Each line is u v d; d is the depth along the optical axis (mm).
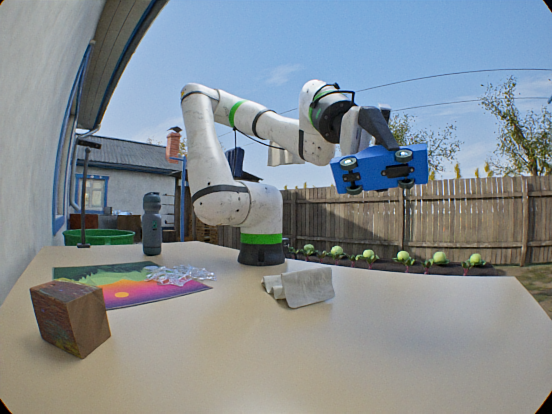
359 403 129
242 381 168
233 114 775
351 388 151
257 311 341
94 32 1186
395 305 329
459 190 3136
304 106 497
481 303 253
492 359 120
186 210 7243
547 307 848
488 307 231
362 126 331
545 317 124
